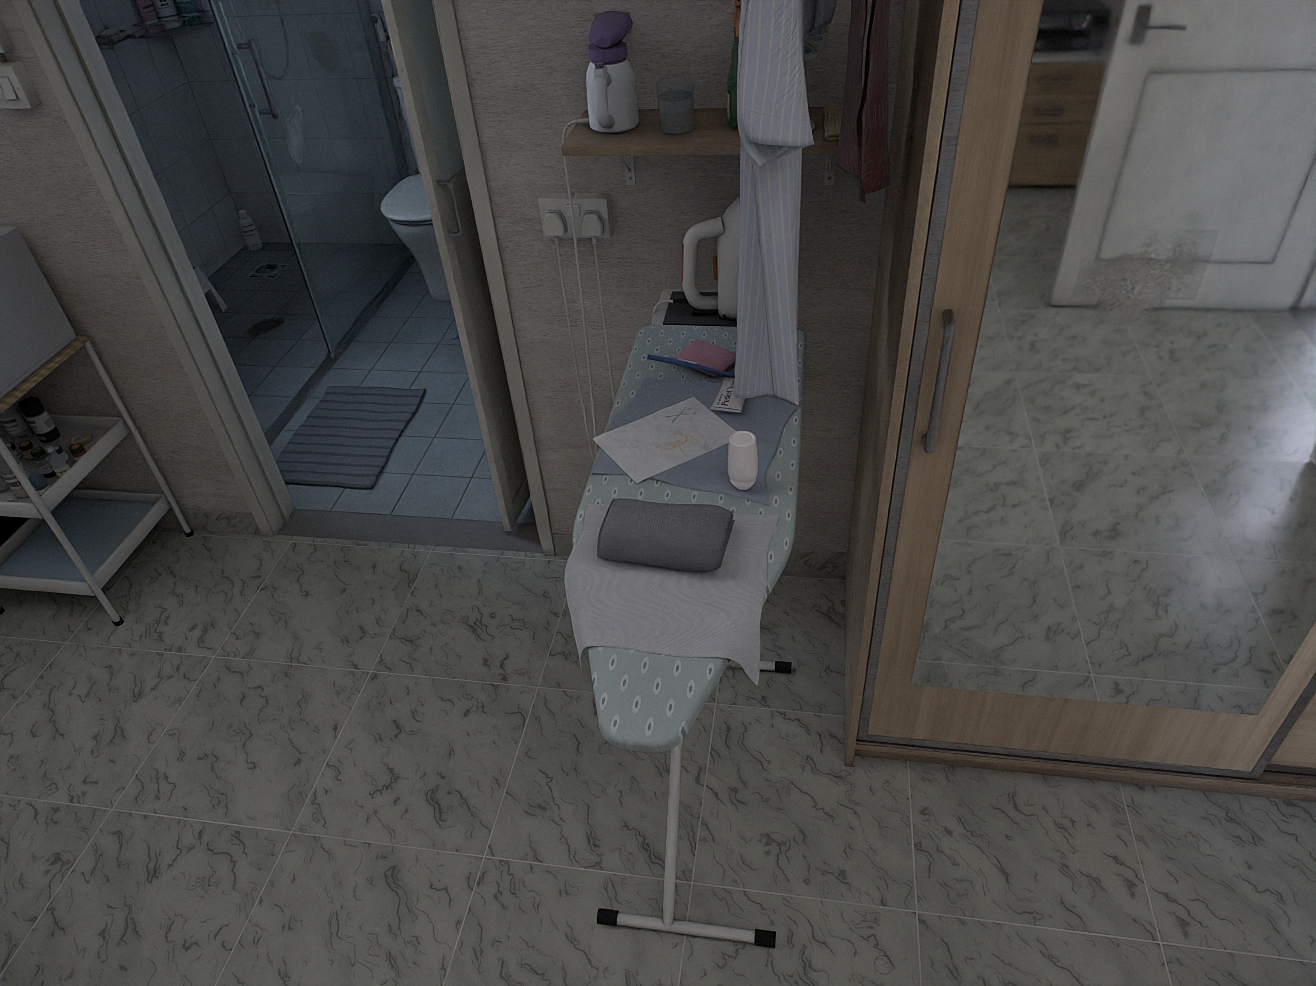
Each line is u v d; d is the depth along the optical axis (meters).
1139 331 1.254
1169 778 1.867
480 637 2.382
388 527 2.742
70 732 2.228
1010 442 1.405
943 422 1.403
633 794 2.002
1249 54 1.019
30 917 1.872
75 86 1.917
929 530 1.549
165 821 2.024
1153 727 1.786
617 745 1.091
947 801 1.943
